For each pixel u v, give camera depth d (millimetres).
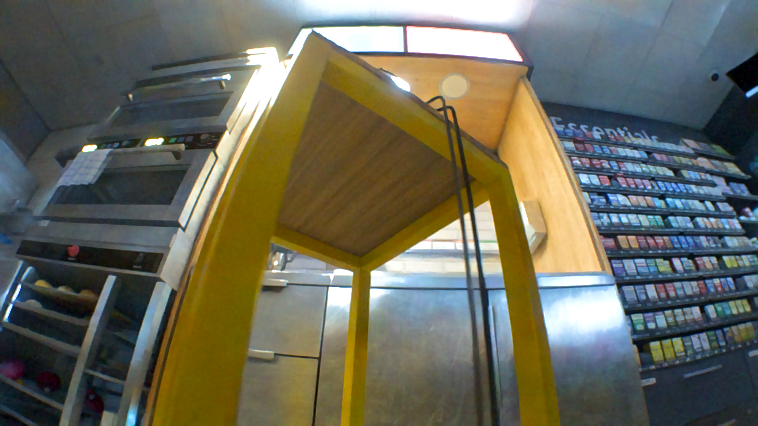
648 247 1317
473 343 233
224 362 149
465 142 469
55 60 2123
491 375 232
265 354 836
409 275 1027
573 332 894
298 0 2028
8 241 1466
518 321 375
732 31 1704
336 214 647
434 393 808
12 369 719
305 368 846
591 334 886
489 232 1981
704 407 799
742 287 1174
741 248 1286
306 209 636
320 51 341
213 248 174
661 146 1791
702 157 1821
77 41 2025
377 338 901
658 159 1707
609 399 761
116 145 1254
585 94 2541
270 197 215
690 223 1403
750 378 823
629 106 2569
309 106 284
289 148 246
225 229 184
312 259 1869
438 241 1938
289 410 775
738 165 2172
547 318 926
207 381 139
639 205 1473
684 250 1292
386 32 2047
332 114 450
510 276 413
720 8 1589
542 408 301
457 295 979
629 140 1802
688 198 1539
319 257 726
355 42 1945
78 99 2544
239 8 2043
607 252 1298
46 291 933
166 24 2070
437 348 883
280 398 793
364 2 2053
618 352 844
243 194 202
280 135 246
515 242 428
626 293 1183
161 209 1011
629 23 1931
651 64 2175
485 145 2395
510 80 1923
